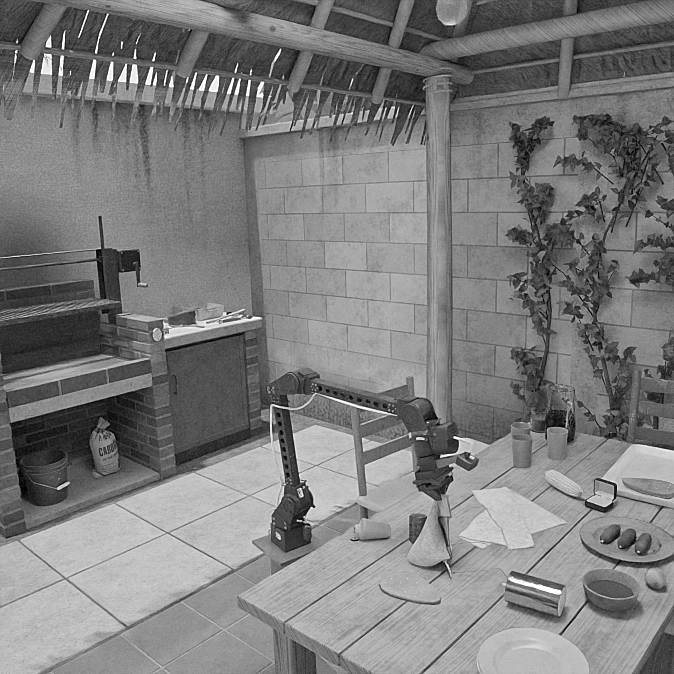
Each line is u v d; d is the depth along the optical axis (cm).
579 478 219.0
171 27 242.3
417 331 436.3
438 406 372.1
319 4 267.0
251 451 452.8
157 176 464.7
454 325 416.0
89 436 435.7
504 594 150.2
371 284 455.7
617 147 312.4
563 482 207.1
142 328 394.8
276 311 526.2
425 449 165.3
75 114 414.0
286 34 255.5
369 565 171.7
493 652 132.9
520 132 356.5
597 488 201.5
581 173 345.5
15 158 389.3
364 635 144.0
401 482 288.8
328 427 497.4
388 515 198.4
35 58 212.0
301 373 187.4
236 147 514.5
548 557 171.7
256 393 479.1
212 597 284.5
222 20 232.1
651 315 333.9
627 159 318.0
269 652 248.0
